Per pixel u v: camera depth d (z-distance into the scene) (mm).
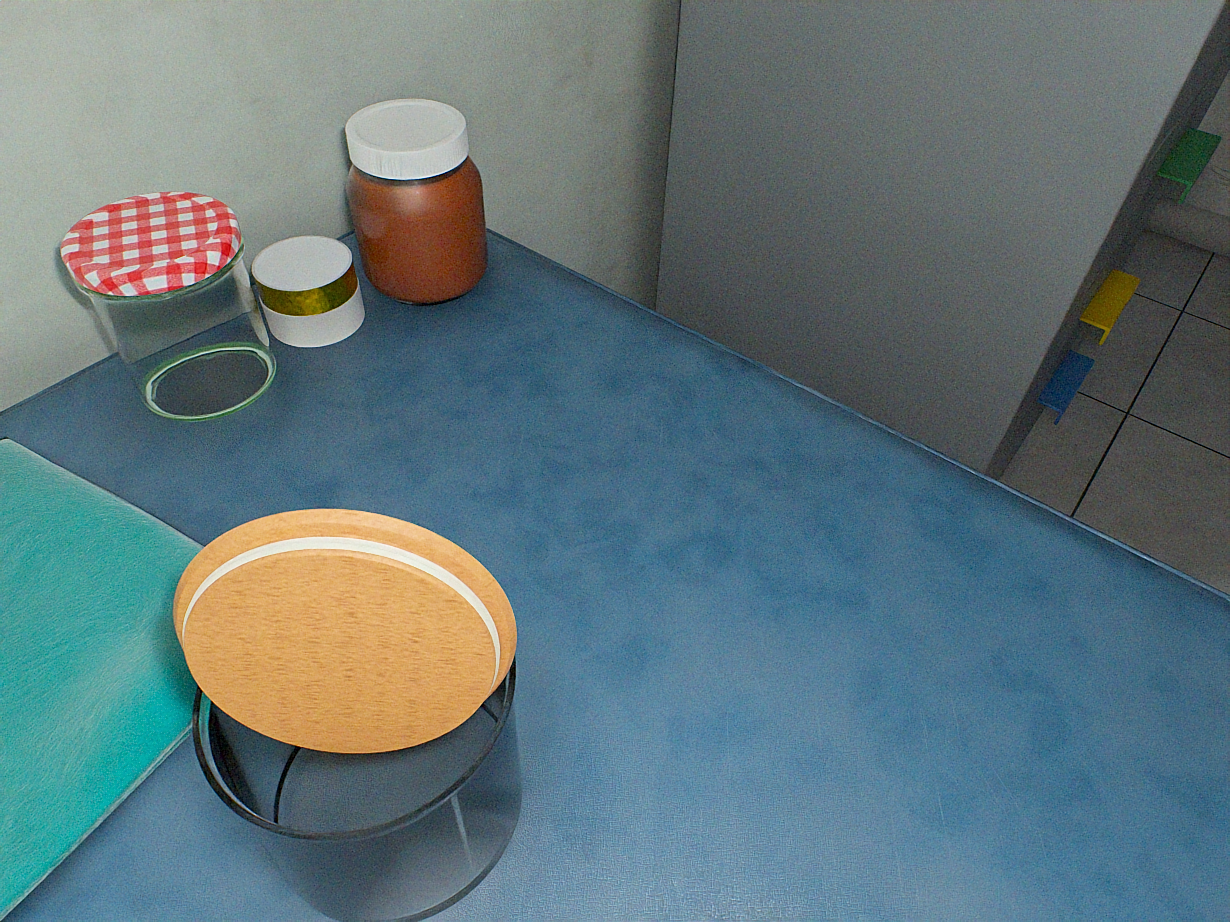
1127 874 343
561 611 417
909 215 826
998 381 867
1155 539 1374
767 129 870
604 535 450
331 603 248
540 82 790
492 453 488
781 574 438
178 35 518
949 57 724
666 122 990
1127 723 389
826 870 339
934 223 815
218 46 540
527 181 842
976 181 768
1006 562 449
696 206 983
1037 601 433
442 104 543
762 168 899
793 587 433
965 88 730
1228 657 414
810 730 380
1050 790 366
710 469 486
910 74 752
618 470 483
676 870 337
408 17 642
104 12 480
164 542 428
